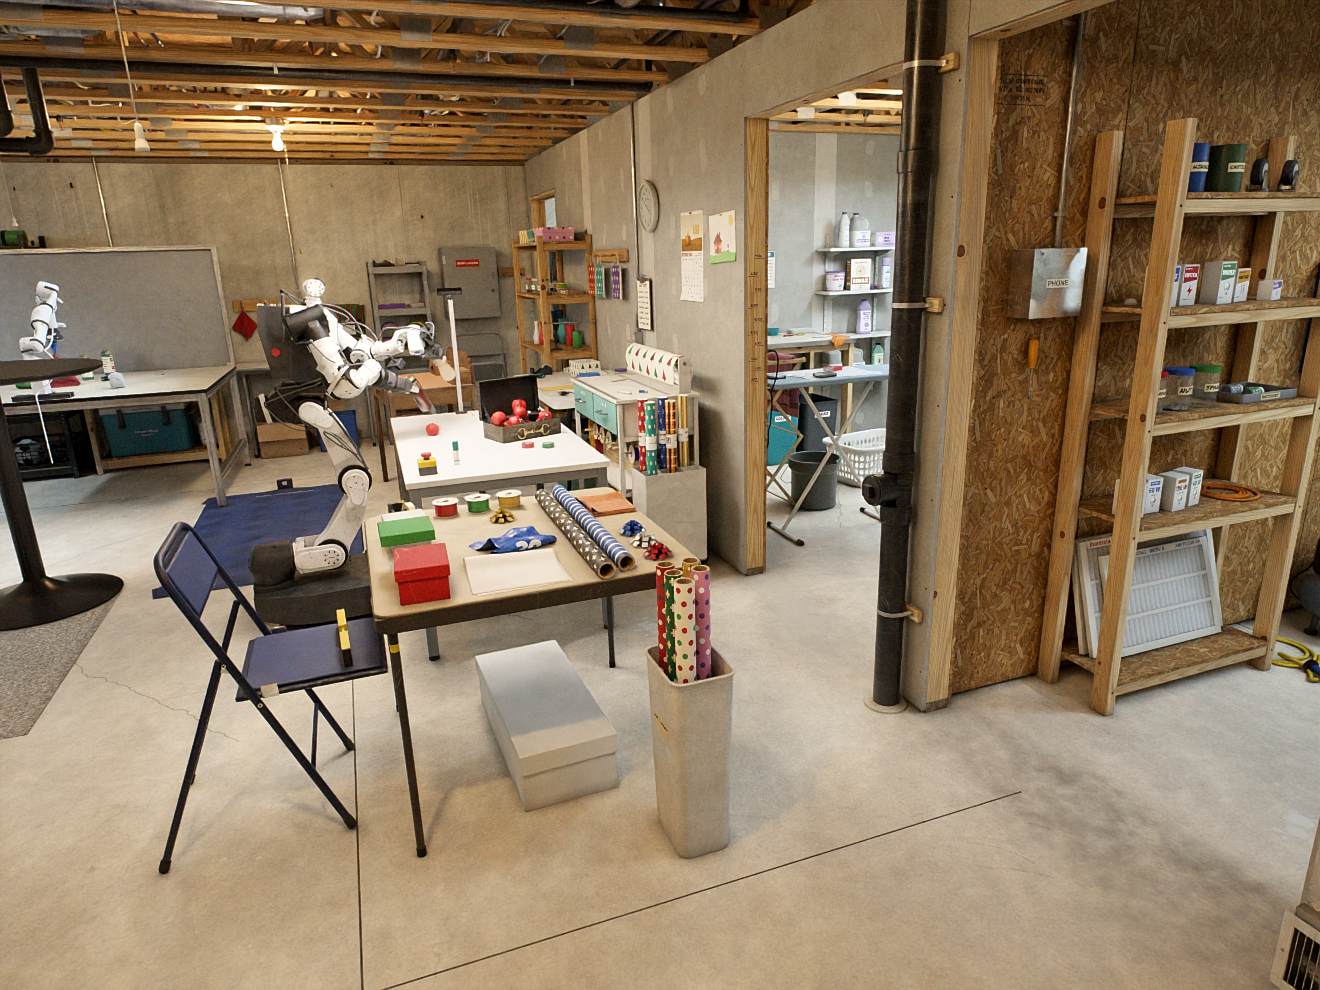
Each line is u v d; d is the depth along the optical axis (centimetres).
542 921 195.6
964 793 236.6
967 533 270.7
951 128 229.7
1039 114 239.7
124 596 397.7
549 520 262.4
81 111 442.5
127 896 207.3
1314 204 247.2
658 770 220.6
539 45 335.2
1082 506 276.7
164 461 649.3
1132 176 257.5
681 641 198.4
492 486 314.4
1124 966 178.7
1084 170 250.4
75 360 395.4
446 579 202.3
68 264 582.9
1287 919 156.7
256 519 504.0
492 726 273.9
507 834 225.4
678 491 376.8
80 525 510.7
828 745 261.5
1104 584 286.2
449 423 410.7
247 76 348.3
